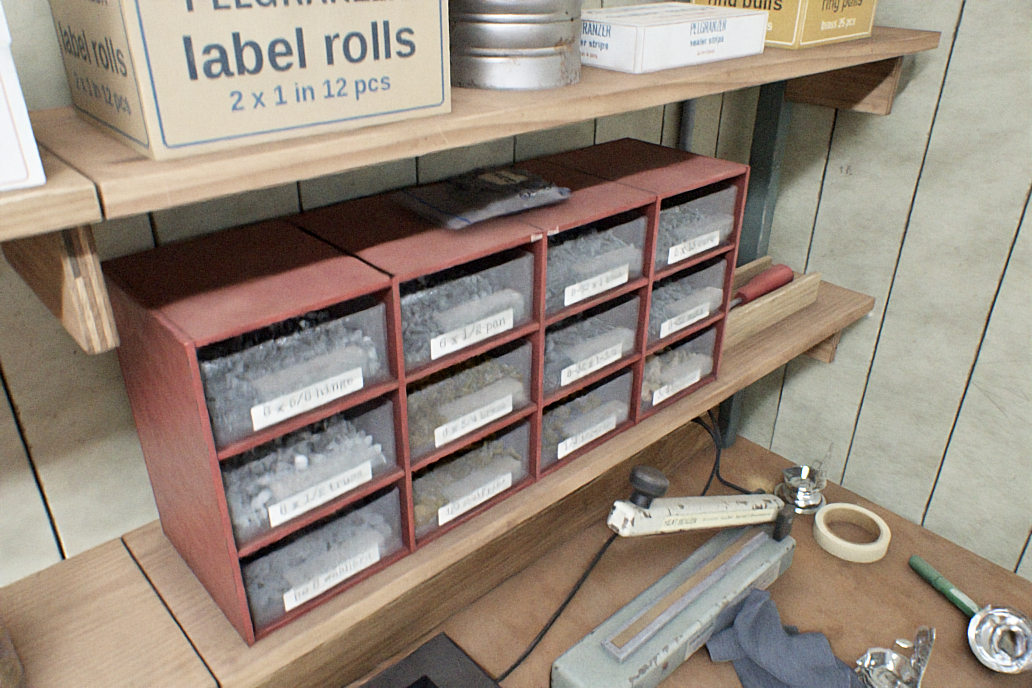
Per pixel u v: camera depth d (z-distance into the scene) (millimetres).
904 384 1230
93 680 564
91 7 428
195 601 630
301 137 477
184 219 672
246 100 446
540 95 599
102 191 394
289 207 734
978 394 1150
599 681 893
